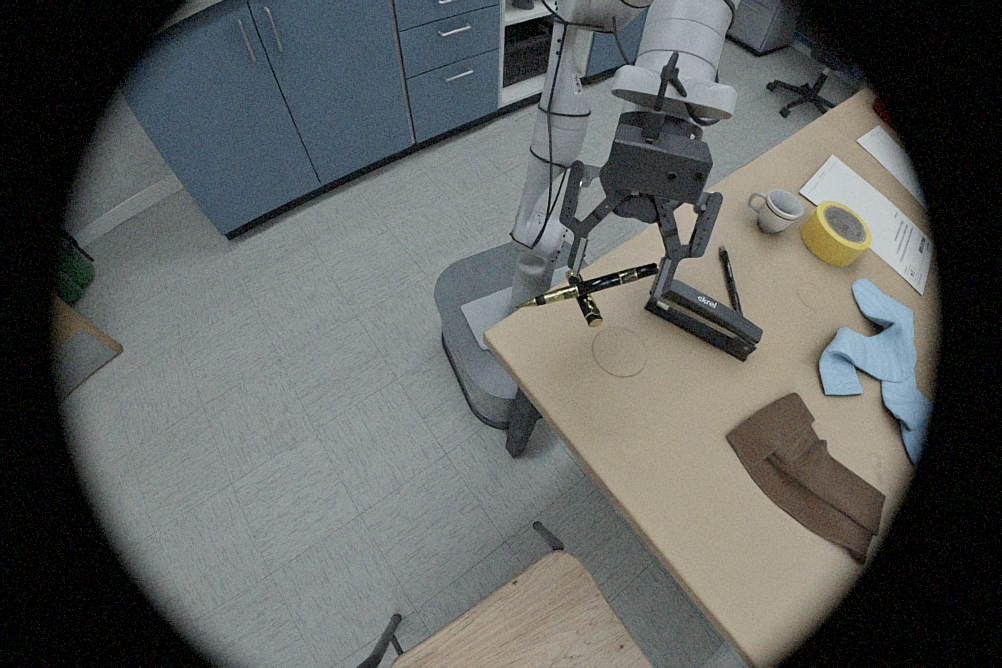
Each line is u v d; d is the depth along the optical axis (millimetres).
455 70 1562
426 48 1413
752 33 2426
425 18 1318
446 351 1304
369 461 1149
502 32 1568
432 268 1504
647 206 341
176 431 1168
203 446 1149
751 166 700
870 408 465
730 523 401
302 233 1583
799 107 2208
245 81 1116
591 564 1022
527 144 1885
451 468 1145
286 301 1419
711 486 422
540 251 793
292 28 1085
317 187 1581
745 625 349
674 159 241
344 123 1446
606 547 1044
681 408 467
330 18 1131
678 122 296
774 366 496
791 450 431
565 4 524
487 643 579
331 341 1342
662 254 585
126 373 1259
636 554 1034
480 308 1058
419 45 1387
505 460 1159
